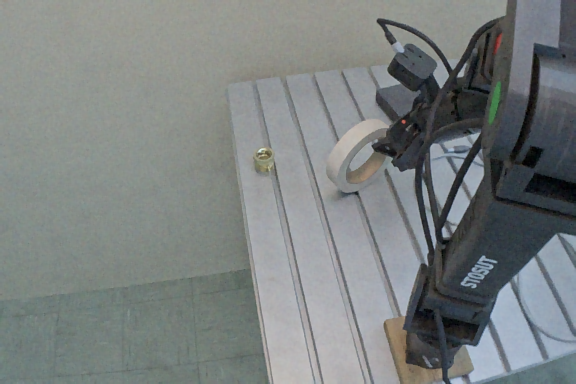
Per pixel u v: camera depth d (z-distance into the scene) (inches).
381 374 19.54
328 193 26.43
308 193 26.51
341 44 34.82
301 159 28.27
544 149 7.47
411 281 22.49
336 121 30.37
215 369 49.97
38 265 51.12
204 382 49.00
